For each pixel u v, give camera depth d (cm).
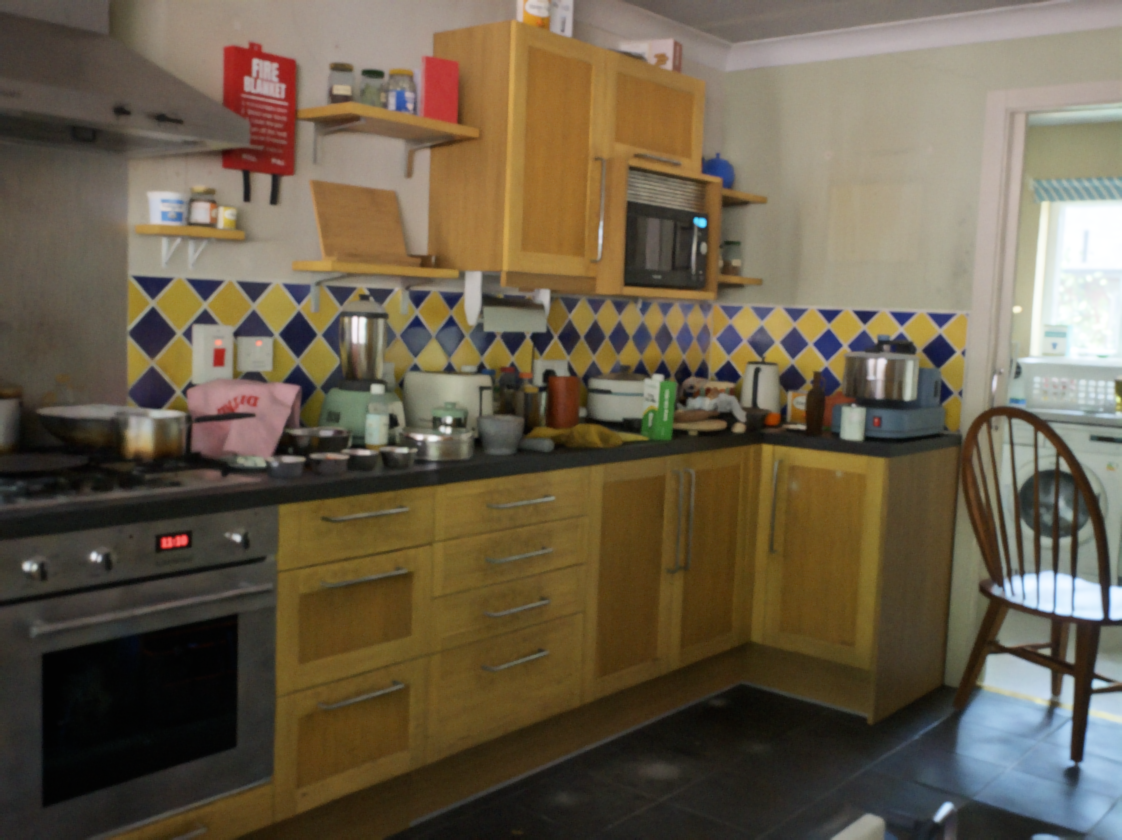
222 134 236.1
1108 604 345.6
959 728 373.5
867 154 428.8
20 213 253.6
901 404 402.6
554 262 344.7
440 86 321.7
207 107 236.2
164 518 219.3
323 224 306.9
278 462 246.8
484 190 332.9
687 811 303.1
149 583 219.4
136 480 223.5
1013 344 625.4
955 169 408.2
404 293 340.7
